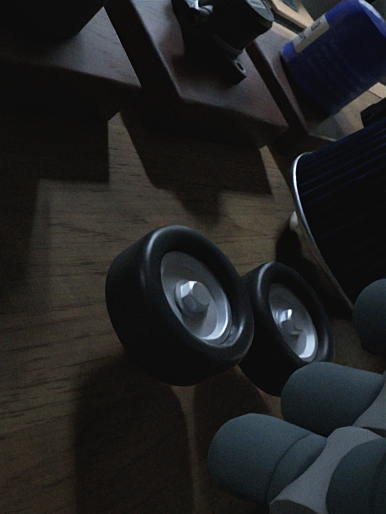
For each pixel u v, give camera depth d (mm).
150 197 303
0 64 236
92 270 247
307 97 481
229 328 220
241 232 347
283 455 121
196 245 228
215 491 223
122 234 272
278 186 419
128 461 204
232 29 360
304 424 151
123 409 217
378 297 164
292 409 154
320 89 469
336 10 455
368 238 325
